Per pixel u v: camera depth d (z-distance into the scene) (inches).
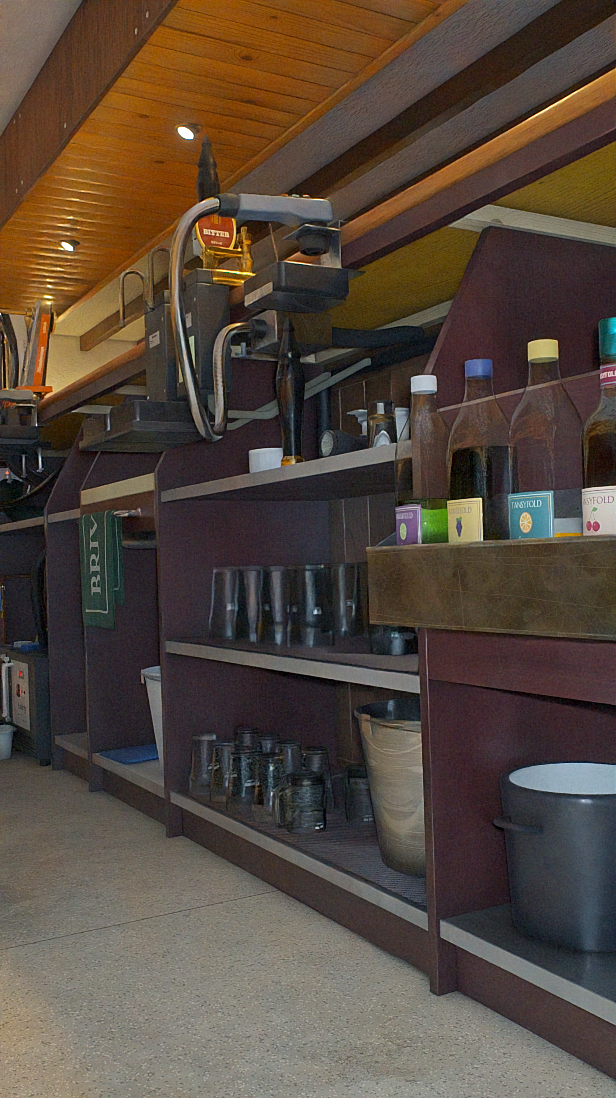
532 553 39.62
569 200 55.62
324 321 73.38
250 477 70.88
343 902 63.36
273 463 71.98
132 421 71.35
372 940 60.55
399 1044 47.83
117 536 91.47
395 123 156.20
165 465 85.97
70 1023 51.18
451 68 141.21
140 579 106.99
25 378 132.64
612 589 36.07
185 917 66.03
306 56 103.44
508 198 54.99
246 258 78.84
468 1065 45.64
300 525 92.32
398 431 72.07
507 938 50.12
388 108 153.15
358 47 101.96
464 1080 44.35
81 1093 44.31
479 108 154.10
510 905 54.82
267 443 90.84
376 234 59.82
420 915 54.46
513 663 47.12
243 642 79.19
